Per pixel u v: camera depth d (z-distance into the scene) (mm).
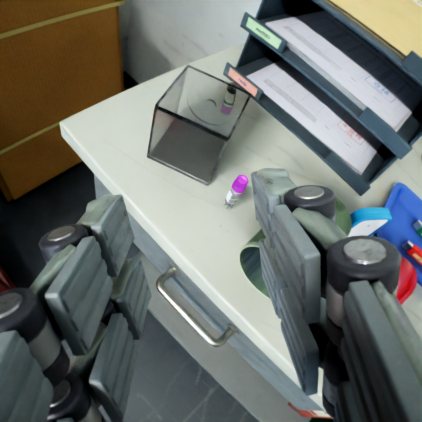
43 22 740
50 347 65
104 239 99
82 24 828
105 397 80
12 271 925
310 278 68
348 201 412
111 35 923
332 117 479
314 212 85
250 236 347
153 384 891
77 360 85
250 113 440
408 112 392
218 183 368
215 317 399
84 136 350
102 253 101
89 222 99
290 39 392
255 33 389
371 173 447
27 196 1053
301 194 92
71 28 811
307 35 412
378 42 304
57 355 67
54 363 66
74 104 984
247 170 389
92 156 341
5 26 677
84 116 363
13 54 735
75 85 942
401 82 431
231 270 322
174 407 874
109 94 1067
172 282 434
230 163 387
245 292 315
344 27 468
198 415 880
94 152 344
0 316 58
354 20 313
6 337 54
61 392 72
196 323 367
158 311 836
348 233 318
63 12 764
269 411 781
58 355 68
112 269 103
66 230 94
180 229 328
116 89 1076
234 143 405
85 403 74
